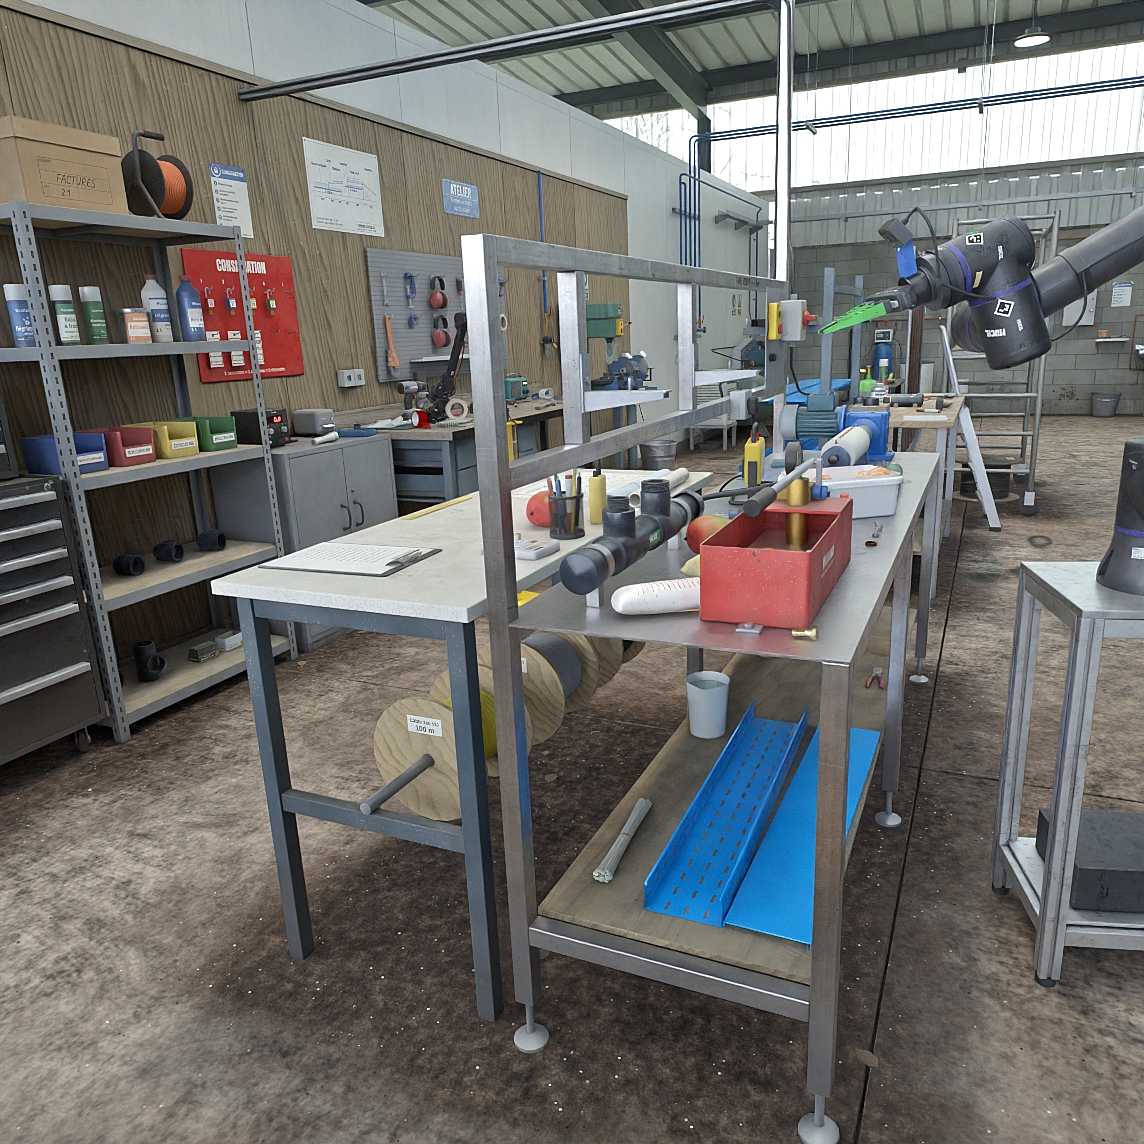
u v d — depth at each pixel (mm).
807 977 1476
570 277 1632
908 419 4266
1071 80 11445
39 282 2741
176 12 3669
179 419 3627
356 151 4706
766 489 1387
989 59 11604
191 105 3746
